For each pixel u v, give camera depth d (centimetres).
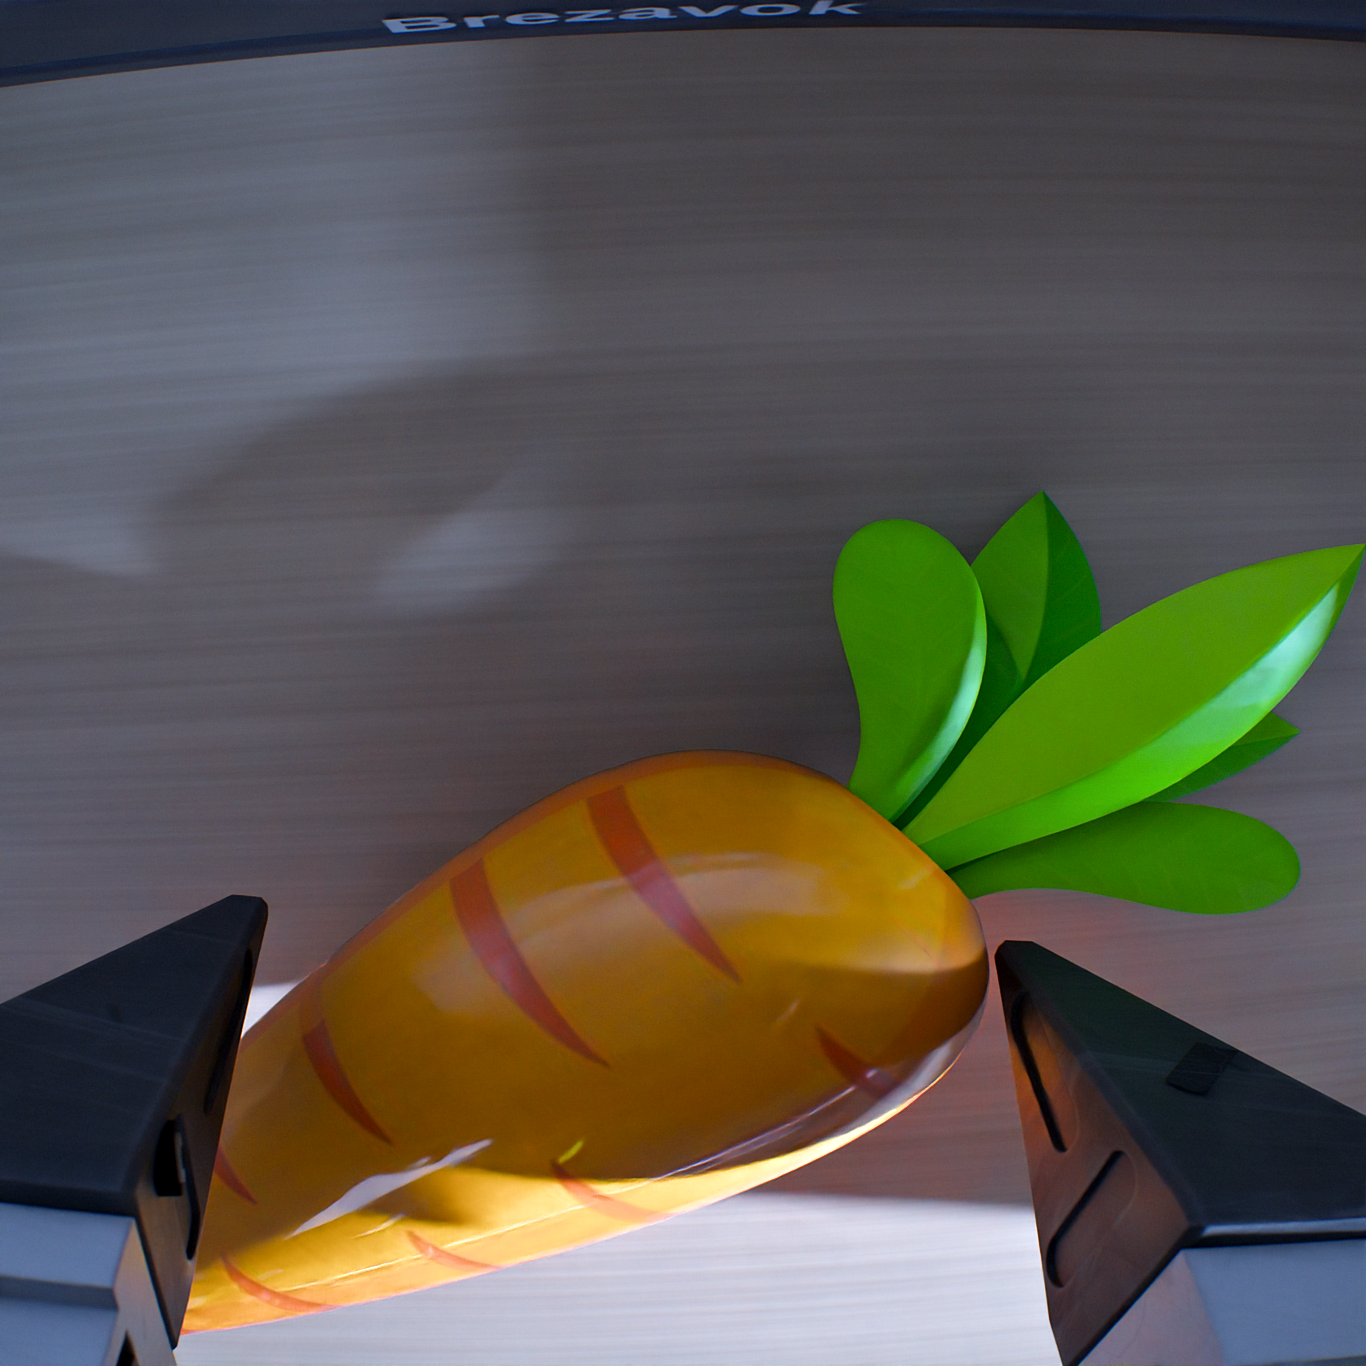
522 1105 13.8
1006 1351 23.7
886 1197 22.0
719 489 17.6
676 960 13.8
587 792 15.8
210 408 17.0
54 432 17.0
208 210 16.1
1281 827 19.7
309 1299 15.1
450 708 18.6
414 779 18.9
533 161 16.1
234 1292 15.0
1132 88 15.9
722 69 15.7
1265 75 15.8
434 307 16.7
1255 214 16.5
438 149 16.0
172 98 15.6
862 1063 14.1
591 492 17.6
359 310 16.6
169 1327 11.2
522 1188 14.1
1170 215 16.5
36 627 18.0
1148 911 20.1
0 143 15.7
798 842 14.5
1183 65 15.8
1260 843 16.4
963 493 17.7
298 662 18.3
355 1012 14.8
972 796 15.8
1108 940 20.3
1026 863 16.4
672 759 16.1
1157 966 20.5
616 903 14.2
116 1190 9.7
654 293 16.7
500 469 17.4
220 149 15.8
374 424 17.2
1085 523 17.9
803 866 14.3
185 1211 12.2
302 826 19.1
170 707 18.5
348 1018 14.9
